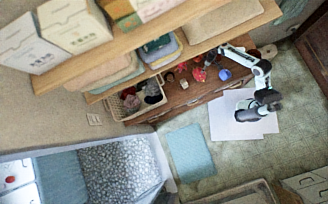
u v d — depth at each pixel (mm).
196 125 1990
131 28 552
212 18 786
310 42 1852
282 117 1823
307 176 1572
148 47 702
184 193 1940
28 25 487
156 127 2102
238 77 1201
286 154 1774
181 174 1959
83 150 2279
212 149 1933
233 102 1299
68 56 593
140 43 552
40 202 1606
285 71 1870
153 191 1740
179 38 831
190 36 766
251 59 795
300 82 1826
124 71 740
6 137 526
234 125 1278
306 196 1297
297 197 1404
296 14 1149
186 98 1261
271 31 1547
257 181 1743
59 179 1883
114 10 473
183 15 529
